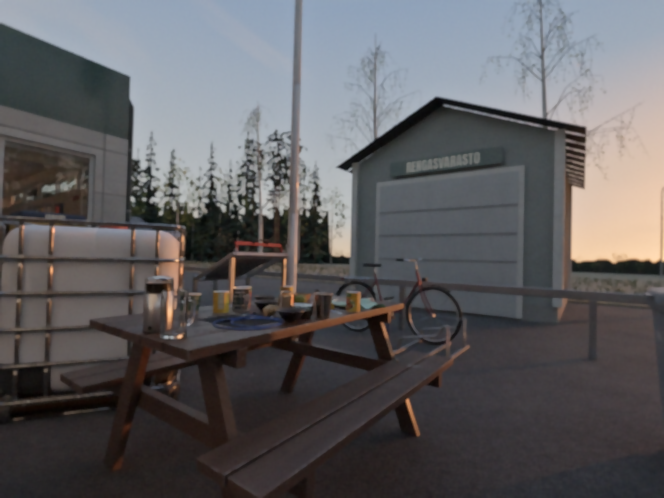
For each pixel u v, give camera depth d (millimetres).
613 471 1679
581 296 3731
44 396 2065
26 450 1726
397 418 2032
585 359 3648
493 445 1888
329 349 2286
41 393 2098
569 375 3109
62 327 2081
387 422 2123
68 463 1630
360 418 1233
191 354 1016
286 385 2551
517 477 1612
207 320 1459
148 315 1203
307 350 2393
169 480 1526
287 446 1038
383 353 2097
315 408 1305
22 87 4052
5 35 3928
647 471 1686
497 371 3170
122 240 2241
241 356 1165
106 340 2195
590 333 3665
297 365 2495
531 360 3557
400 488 1513
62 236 2125
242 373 2937
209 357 1179
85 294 2126
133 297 2253
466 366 3296
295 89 4000
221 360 1195
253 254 3506
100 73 4702
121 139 4924
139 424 2018
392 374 1713
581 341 4495
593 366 3404
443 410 2314
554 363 3472
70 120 4434
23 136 4064
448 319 5920
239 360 1158
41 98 4195
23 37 4054
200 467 956
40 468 1587
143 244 2281
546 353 3850
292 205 3969
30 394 2077
